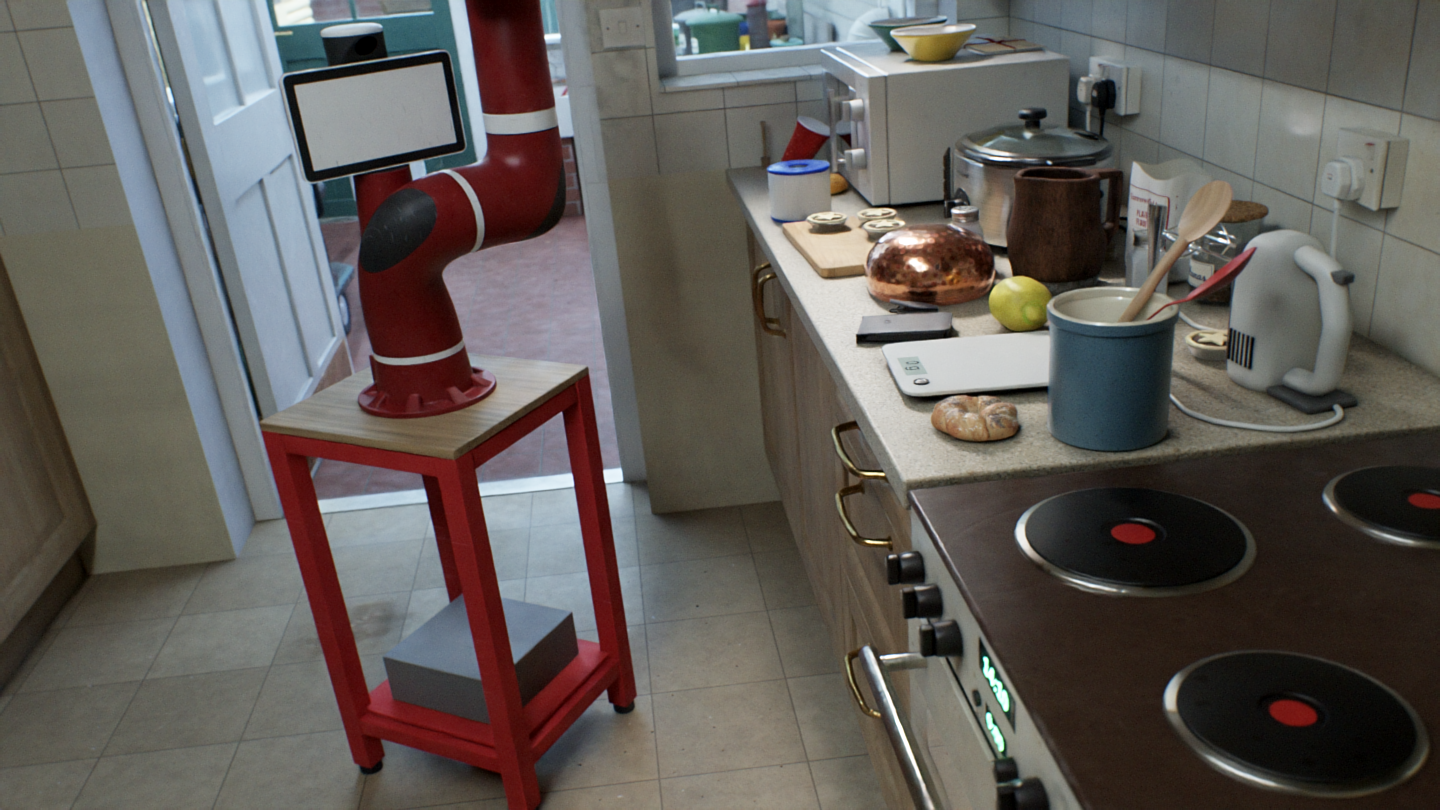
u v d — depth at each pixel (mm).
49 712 2435
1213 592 996
